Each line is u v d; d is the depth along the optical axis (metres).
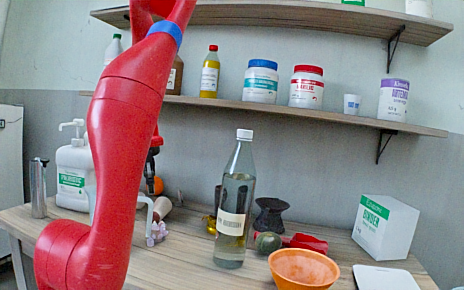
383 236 0.673
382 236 0.677
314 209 0.967
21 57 1.380
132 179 0.303
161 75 0.336
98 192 0.275
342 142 0.918
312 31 0.911
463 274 0.791
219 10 0.847
